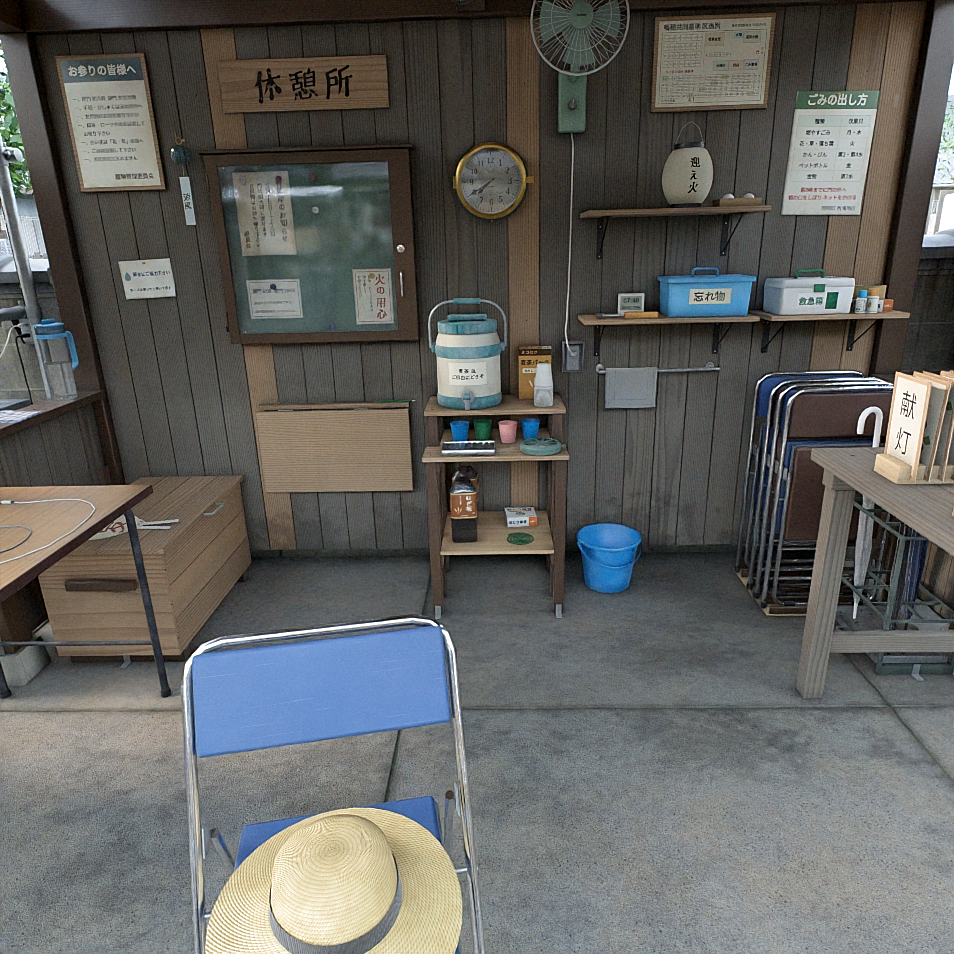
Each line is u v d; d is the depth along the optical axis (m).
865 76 2.454
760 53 2.428
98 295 2.775
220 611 2.796
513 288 2.723
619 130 2.531
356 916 0.946
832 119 2.500
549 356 2.702
